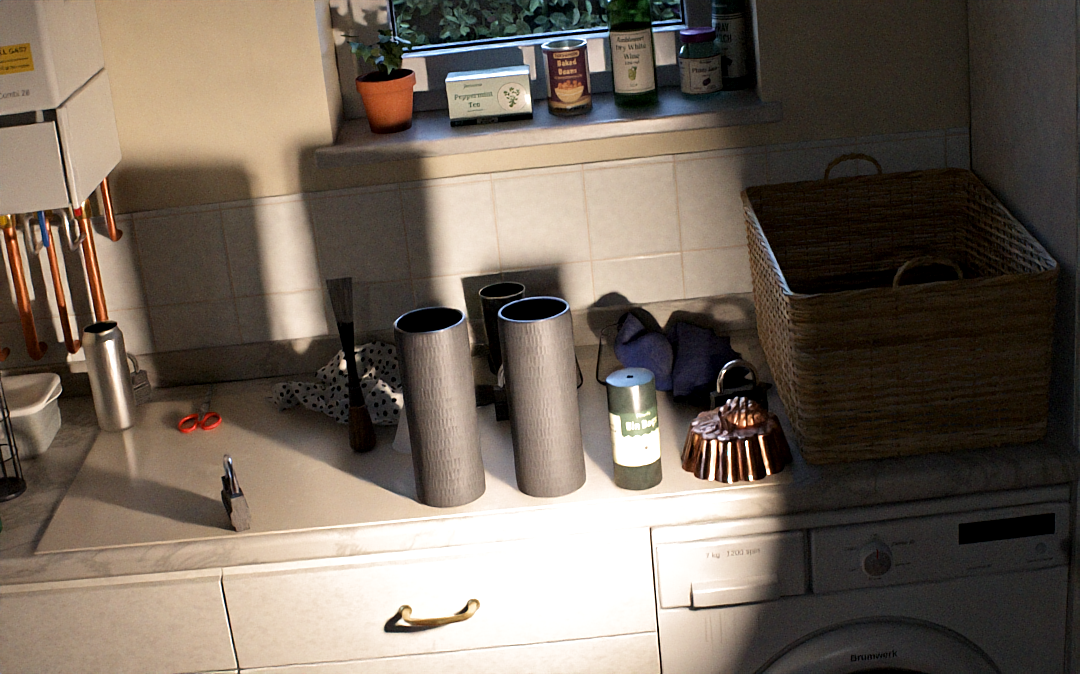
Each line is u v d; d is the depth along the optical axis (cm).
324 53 267.4
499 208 271.5
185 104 265.6
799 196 266.8
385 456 244.5
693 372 252.6
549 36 282.2
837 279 276.5
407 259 274.3
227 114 266.3
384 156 266.5
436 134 268.4
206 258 273.7
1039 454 222.9
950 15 262.2
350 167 269.6
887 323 218.3
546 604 230.2
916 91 266.5
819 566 229.8
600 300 277.2
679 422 245.1
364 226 272.2
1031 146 232.0
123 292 275.5
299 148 268.4
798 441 230.1
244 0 260.0
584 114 270.8
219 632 231.1
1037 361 221.1
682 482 226.4
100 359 258.2
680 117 265.0
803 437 226.2
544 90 284.0
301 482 238.9
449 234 272.9
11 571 224.8
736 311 276.9
